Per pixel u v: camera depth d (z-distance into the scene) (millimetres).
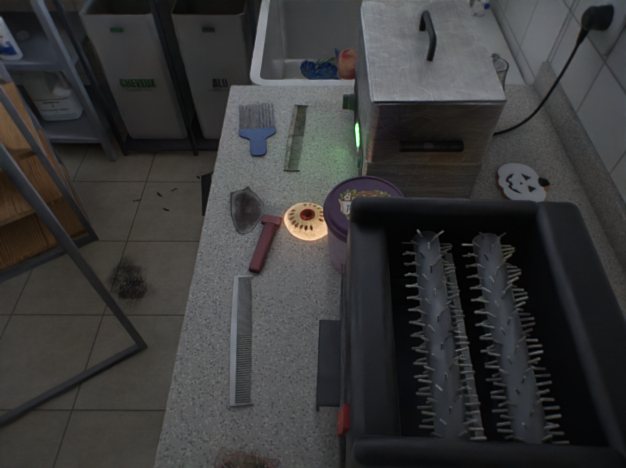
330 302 633
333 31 1495
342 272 655
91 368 1481
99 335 1579
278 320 617
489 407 518
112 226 1875
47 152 1777
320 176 783
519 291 490
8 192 1649
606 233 696
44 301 1664
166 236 1840
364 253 458
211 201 750
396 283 563
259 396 555
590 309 390
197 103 1952
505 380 394
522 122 841
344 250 601
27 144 1477
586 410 360
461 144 619
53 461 1338
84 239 1803
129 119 2023
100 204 1949
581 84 783
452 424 364
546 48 903
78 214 1696
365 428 356
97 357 1531
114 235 1846
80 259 1119
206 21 1665
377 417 361
